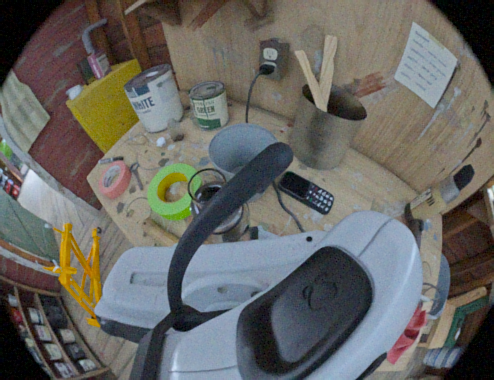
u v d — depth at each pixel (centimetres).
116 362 60.3
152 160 43.3
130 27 38.0
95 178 41.8
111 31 45.0
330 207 33.9
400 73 17.9
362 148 41.4
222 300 8.0
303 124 32.8
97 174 42.5
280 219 34.4
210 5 24.2
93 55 35.2
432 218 31.3
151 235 30.9
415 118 22.8
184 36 37.0
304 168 40.2
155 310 6.9
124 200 37.4
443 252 45.9
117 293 7.2
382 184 37.7
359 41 18.7
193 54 43.4
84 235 120.3
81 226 124.9
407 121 25.2
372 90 26.5
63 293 82.9
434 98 14.8
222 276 8.1
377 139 35.6
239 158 38.2
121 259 10.8
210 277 8.1
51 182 68.9
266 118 49.8
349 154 42.6
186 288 8.1
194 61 46.2
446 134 17.2
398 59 15.7
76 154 87.7
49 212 132.8
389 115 28.0
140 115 42.1
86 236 119.8
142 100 36.8
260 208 35.7
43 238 86.0
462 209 25.5
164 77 35.8
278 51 28.5
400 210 33.7
